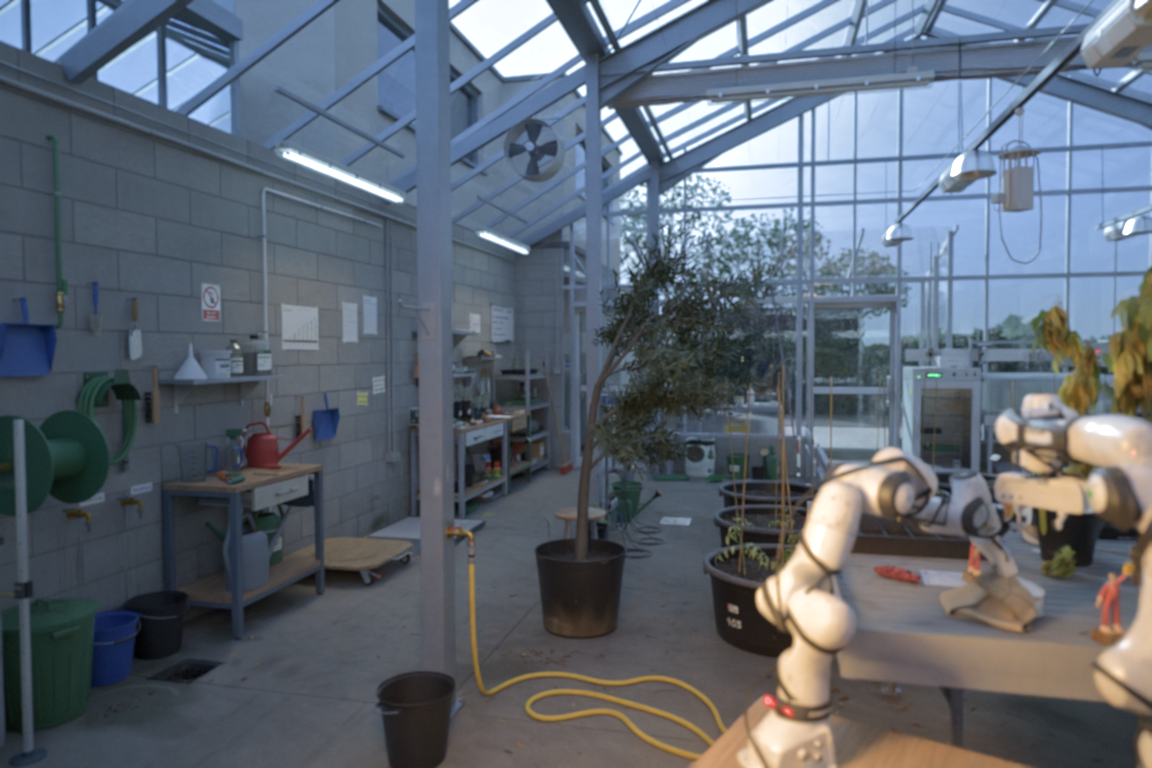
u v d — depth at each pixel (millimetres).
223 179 4537
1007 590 2072
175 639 3798
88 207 3634
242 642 3959
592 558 4208
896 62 5517
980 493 2027
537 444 9456
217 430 4498
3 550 3237
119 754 2859
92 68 3490
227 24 5195
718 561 4271
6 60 3239
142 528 3960
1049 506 1862
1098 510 1430
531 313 9816
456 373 7594
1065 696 1804
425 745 2719
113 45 3431
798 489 6449
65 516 3523
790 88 5330
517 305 9857
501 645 3906
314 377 5463
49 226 3437
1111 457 1490
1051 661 1808
